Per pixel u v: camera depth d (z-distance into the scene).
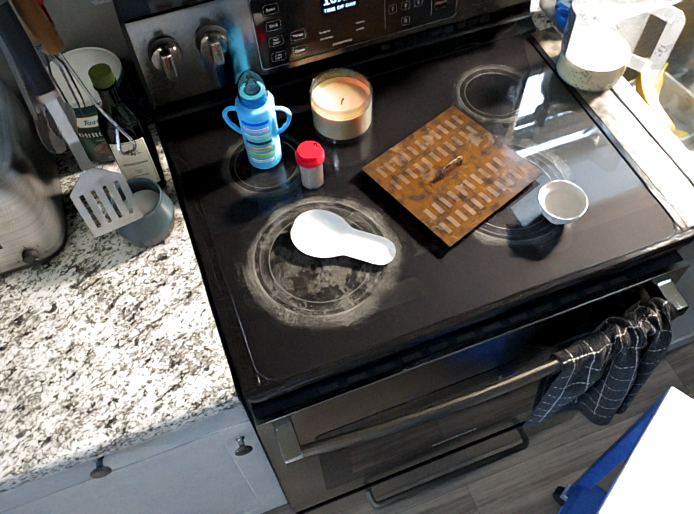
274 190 1.143
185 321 1.013
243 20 1.072
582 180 1.132
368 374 1.035
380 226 1.095
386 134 1.204
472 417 1.452
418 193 1.109
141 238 1.054
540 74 1.273
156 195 1.093
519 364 1.211
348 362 0.966
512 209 1.104
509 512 1.704
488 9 1.232
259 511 1.601
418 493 1.737
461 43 1.317
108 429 0.926
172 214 1.077
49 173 1.101
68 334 1.008
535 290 1.019
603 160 1.154
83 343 0.999
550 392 1.154
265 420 0.999
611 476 1.744
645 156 1.152
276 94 1.254
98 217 0.915
